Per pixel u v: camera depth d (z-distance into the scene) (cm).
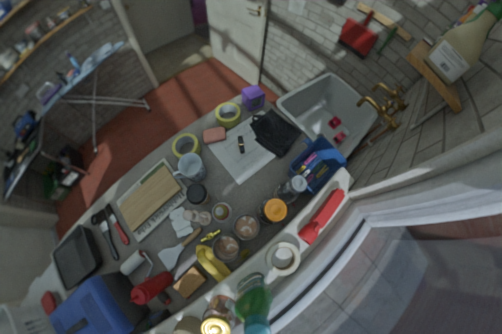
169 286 40.9
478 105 10.4
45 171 100.3
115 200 48.4
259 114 60.9
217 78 195.2
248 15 111.9
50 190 101.3
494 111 6.9
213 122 63.8
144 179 51.7
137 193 47.9
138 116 165.1
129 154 147.2
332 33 87.4
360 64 89.1
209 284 43.1
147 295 26.9
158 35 201.3
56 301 25.6
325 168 60.8
